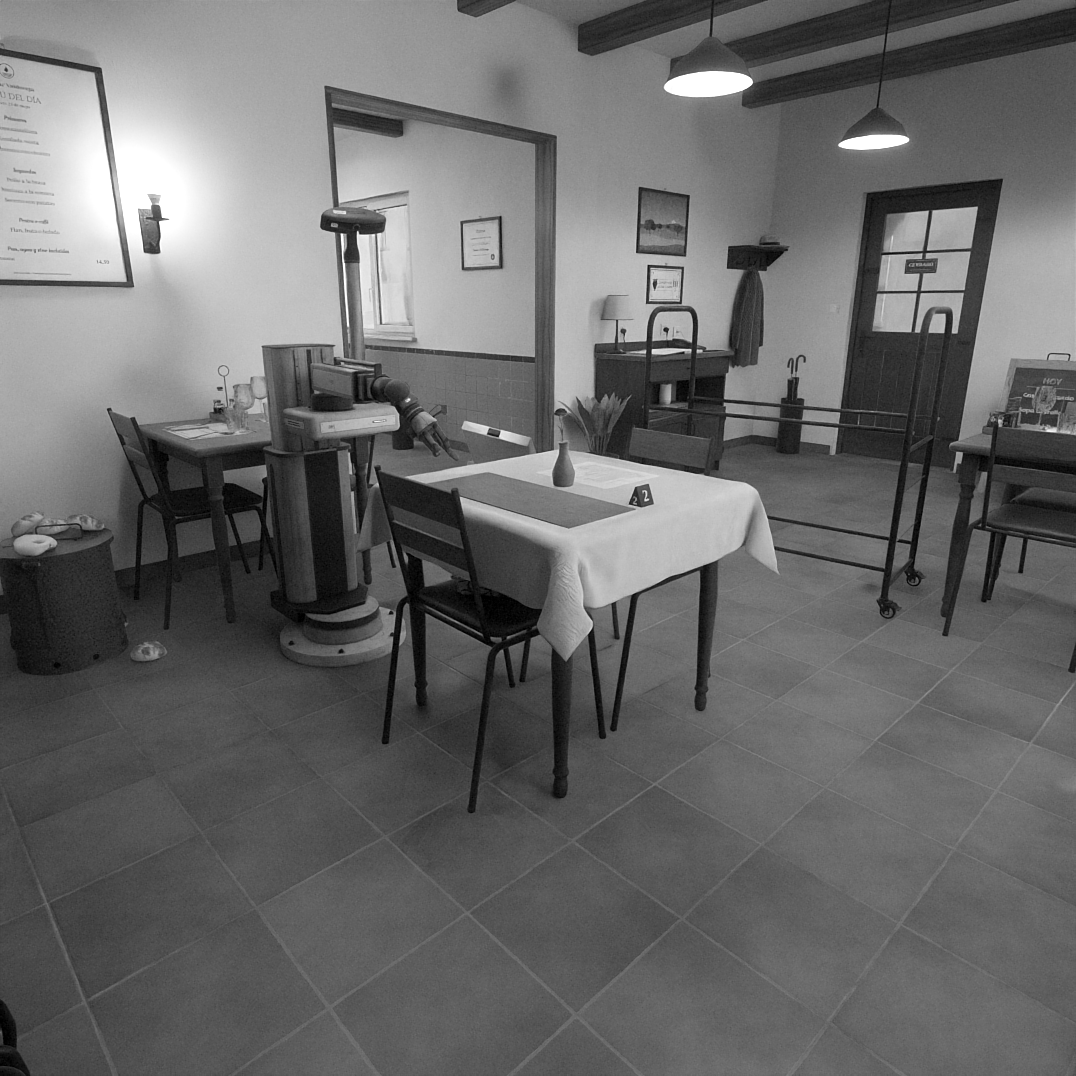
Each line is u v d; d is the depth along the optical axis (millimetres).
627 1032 1340
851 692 2521
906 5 4092
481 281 6033
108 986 1428
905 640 2914
